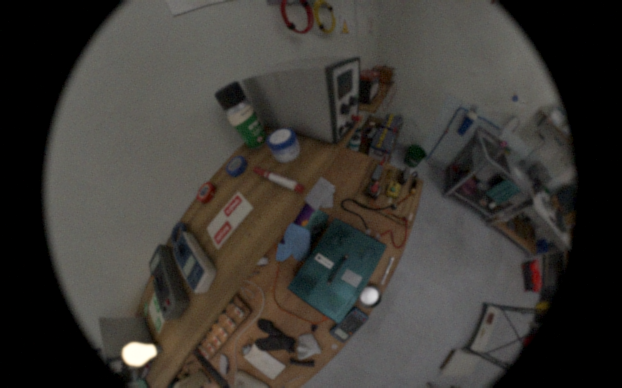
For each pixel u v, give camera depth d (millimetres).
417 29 450
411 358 490
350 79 195
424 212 1245
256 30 201
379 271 497
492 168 526
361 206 660
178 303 133
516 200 409
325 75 154
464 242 924
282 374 283
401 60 806
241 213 240
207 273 166
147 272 201
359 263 452
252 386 212
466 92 582
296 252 606
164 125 176
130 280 141
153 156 180
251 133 285
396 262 497
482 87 416
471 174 779
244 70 262
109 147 80
